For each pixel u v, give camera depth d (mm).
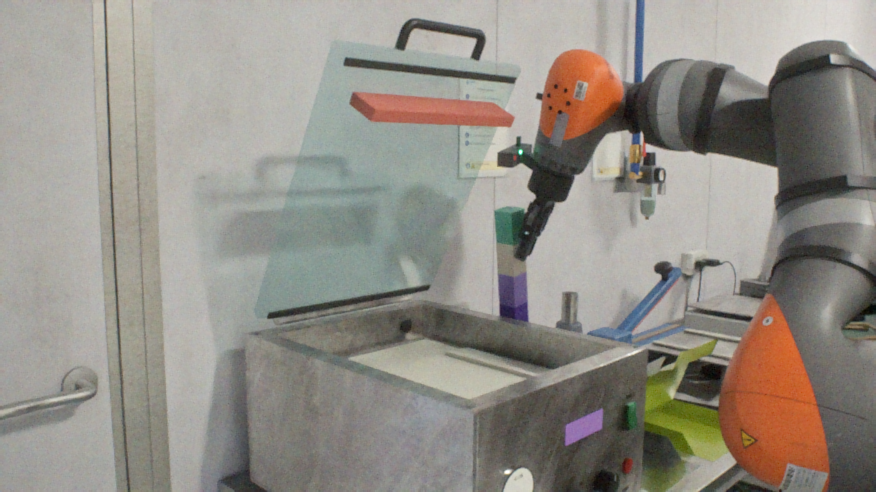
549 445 949
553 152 1225
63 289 1043
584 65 1162
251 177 1250
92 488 1098
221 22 1182
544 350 1217
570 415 978
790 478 727
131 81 1085
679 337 1960
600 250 2055
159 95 1121
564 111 1189
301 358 1072
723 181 2595
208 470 1242
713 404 1641
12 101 971
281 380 1116
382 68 1022
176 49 1133
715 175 2543
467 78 1146
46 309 1029
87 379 1073
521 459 908
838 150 835
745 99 1020
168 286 1162
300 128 1311
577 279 1986
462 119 1112
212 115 1188
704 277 2556
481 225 1685
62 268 1040
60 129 1020
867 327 2320
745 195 2748
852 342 749
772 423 726
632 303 2211
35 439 1032
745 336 807
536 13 1755
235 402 1268
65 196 1033
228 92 1204
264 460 1175
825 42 888
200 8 1154
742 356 785
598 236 2041
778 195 888
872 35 3794
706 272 2564
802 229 832
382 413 950
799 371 730
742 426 747
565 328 1701
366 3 1389
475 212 1666
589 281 2030
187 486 1216
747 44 2642
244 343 1271
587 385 1001
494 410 860
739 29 2582
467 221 1650
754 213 2827
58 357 1046
